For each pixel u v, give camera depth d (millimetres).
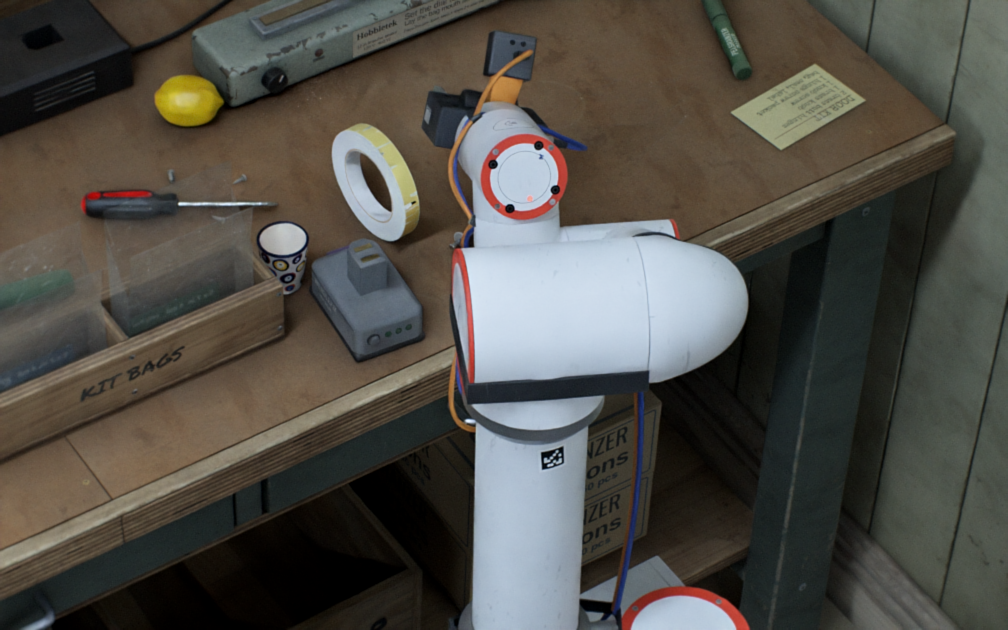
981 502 3475
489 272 2277
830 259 3210
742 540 3629
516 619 2471
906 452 3576
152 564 2856
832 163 3080
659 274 2286
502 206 2653
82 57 3060
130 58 3093
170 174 3021
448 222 2994
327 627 3312
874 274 3282
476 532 2451
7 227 2964
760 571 3618
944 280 3363
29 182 3013
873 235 3230
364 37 3139
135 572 2848
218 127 3083
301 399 2812
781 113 3129
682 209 3021
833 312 3282
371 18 3132
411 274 2939
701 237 2993
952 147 3135
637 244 2310
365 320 2825
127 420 2785
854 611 3781
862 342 3358
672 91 3152
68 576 2792
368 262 2827
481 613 2494
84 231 2965
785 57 3199
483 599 2481
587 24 3226
